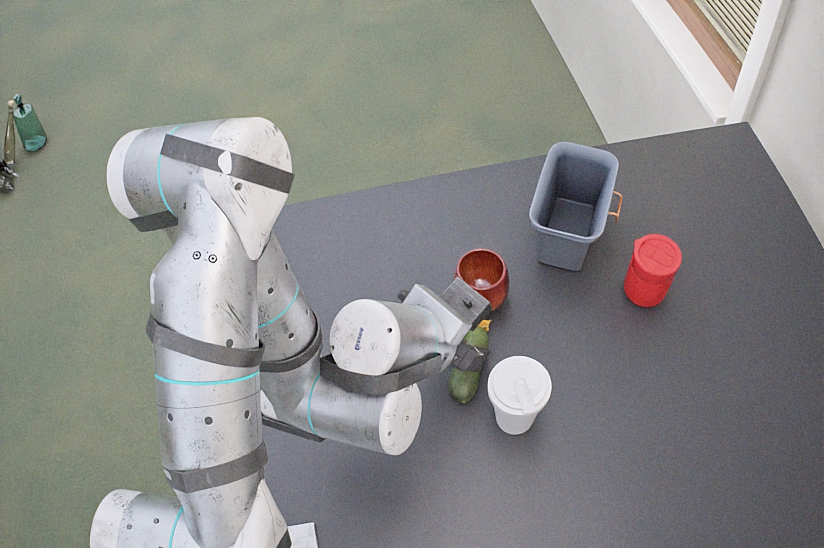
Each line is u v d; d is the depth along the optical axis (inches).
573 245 46.46
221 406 23.27
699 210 52.10
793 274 48.22
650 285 44.64
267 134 23.92
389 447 32.24
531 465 41.82
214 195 22.99
